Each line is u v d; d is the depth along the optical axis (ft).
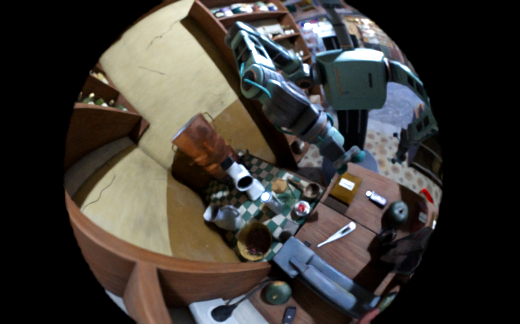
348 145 2.551
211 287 0.439
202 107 2.485
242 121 3.259
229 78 2.547
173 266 0.280
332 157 0.590
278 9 1.692
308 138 0.629
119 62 0.768
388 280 0.276
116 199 0.660
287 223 1.533
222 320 0.360
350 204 0.926
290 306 0.627
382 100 0.918
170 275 0.263
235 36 0.709
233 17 1.317
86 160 0.403
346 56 0.818
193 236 1.320
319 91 4.079
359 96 1.125
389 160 2.647
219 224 1.722
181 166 2.679
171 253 0.805
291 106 0.543
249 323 0.498
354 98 1.200
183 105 2.209
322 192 1.582
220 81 2.459
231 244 1.823
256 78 0.586
